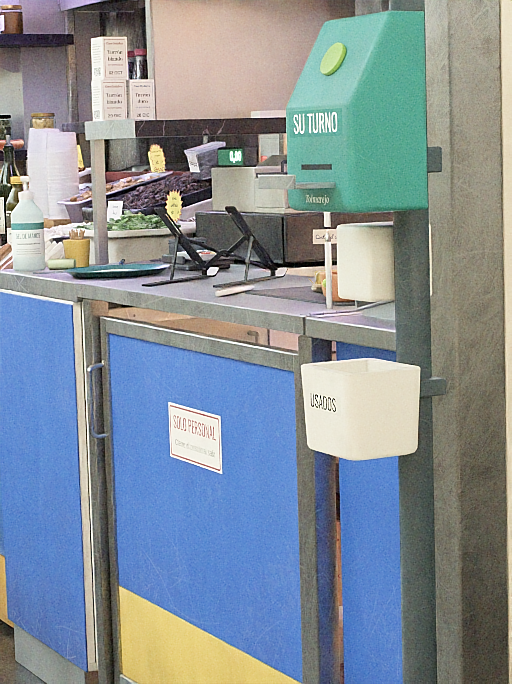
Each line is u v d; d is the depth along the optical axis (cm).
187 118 396.6
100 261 390.0
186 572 309.9
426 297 199.1
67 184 507.7
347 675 262.6
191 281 332.2
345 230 204.1
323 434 197.0
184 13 394.0
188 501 306.8
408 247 197.8
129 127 366.0
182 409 305.6
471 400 220.3
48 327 352.7
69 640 356.2
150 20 390.6
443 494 223.4
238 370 285.0
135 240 404.1
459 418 219.7
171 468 312.2
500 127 218.9
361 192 187.3
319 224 362.6
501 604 225.3
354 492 256.3
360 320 249.1
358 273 202.2
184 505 308.4
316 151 192.7
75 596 351.1
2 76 613.6
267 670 284.2
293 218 359.6
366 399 191.8
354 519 256.9
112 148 641.1
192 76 396.3
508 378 222.7
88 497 345.9
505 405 223.2
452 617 223.8
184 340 301.3
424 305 198.9
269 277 330.2
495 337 221.2
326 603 263.4
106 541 341.2
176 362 306.7
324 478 261.3
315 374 197.0
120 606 339.3
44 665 375.4
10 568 386.4
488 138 218.0
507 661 226.7
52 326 350.6
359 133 186.5
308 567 264.0
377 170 188.0
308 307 271.5
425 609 202.6
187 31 394.7
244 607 290.0
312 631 264.5
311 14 409.4
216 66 398.9
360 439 192.1
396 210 190.4
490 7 216.5
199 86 397.3
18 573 381.8
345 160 187.3
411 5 194.7
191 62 395.9
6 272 374.6
